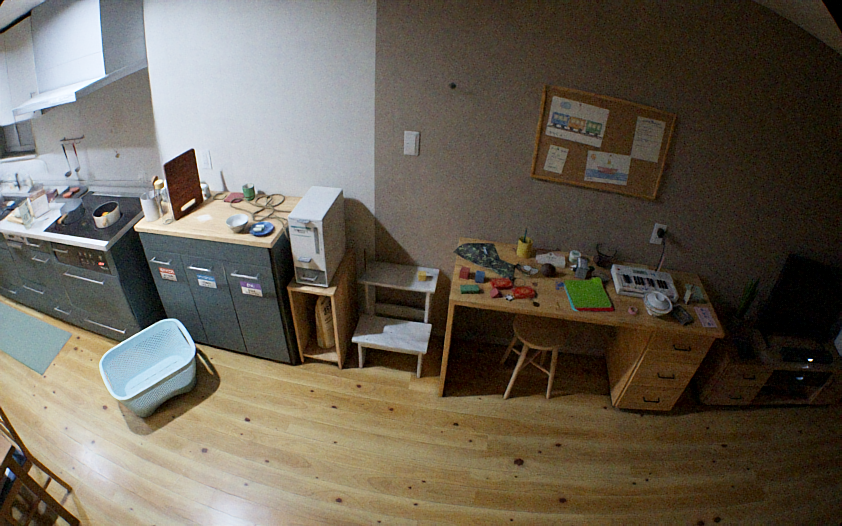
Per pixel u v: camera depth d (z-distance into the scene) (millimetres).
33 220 2136
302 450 2079
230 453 2015
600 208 2075
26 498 1460
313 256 2101
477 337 2721
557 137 1897
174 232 2059
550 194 2088
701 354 1923
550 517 1811
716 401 2180
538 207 2143
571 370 2558
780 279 1874
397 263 2498
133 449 1925
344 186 2264
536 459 2078
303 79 1942
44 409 1977
